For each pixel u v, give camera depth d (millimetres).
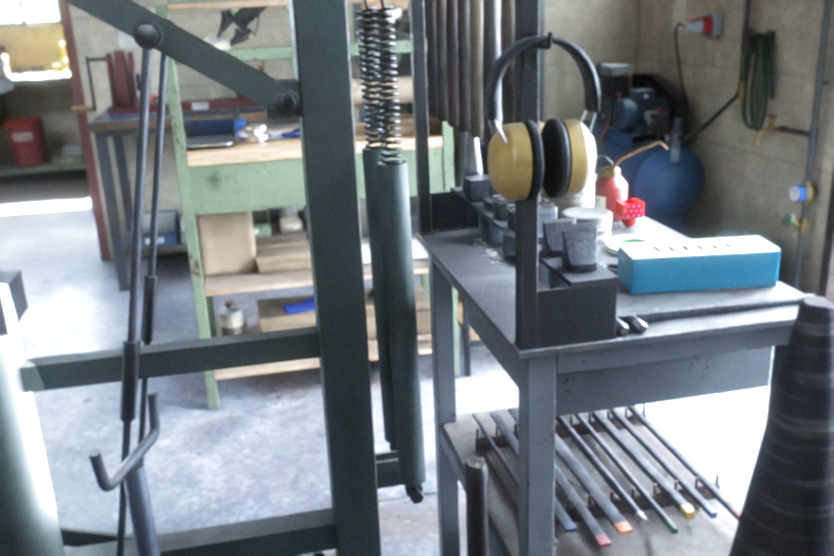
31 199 6545
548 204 1660
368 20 1493
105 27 4432
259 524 1695
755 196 4063
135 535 1182
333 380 1572
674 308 1274
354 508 1667
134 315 1314
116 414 2923
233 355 1542
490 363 3206
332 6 1368
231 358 1543
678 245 1429
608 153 4551
